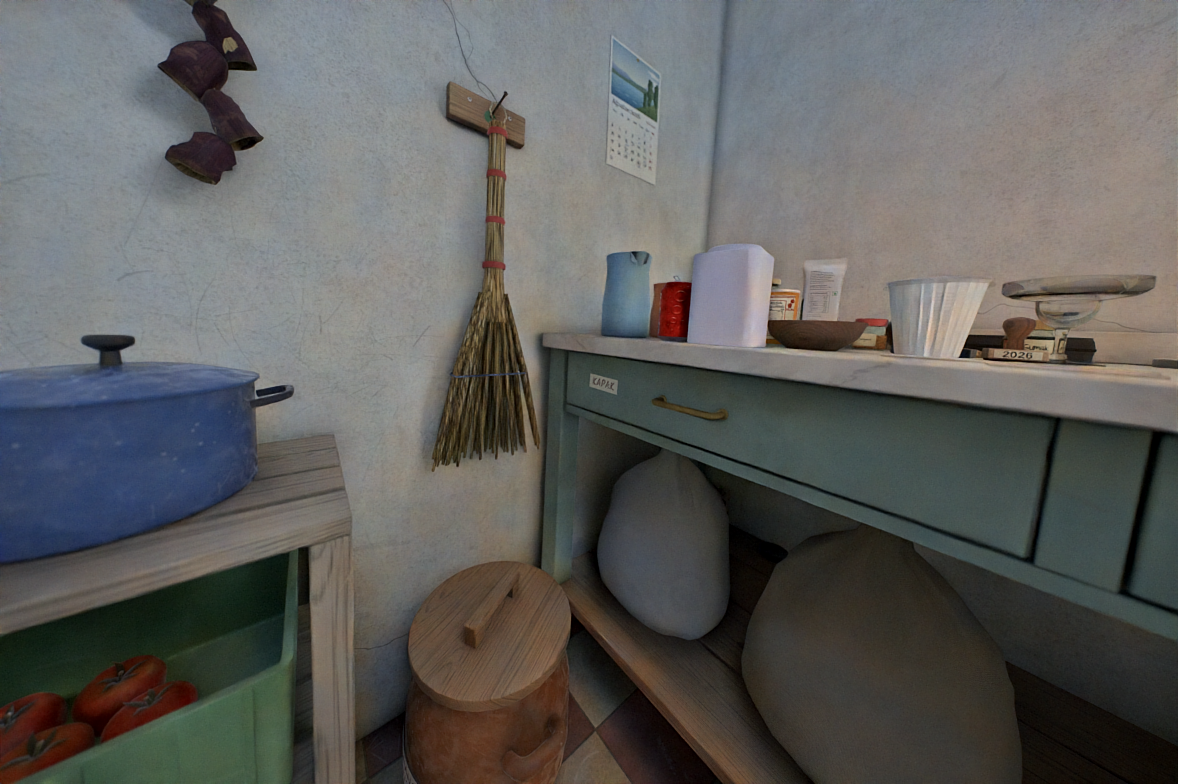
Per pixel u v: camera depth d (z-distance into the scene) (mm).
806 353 396
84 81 405
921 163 838
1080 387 254
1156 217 608
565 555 871
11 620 225
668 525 741
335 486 402
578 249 906
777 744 550
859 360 355
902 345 487
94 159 415
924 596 473
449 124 669
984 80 758
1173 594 242
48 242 401
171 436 308
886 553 509
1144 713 625
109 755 270
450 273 700
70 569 257
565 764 660
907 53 853
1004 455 299
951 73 796
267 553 305
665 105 1065
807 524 1046
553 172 832
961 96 785
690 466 825
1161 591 245
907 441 348
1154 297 610
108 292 432
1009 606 744
